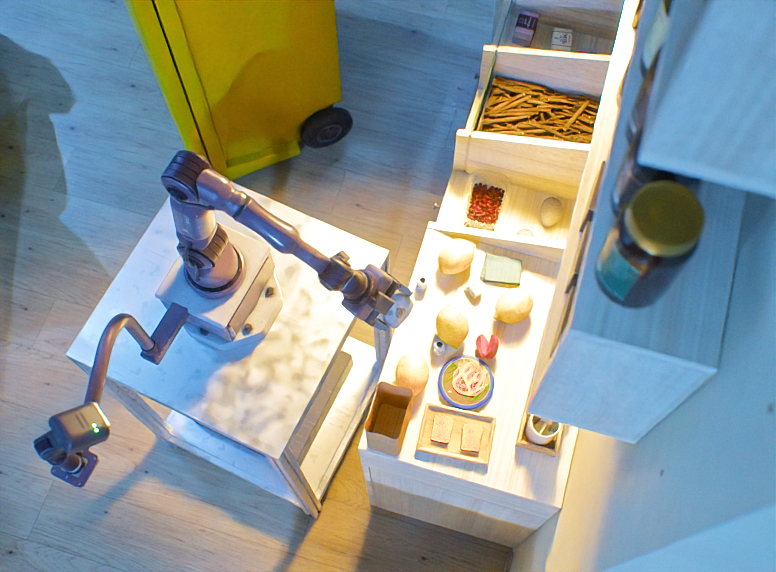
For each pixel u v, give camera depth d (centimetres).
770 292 84.9
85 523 275.5
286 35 268.7
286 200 319.9
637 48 111.5
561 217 233.9
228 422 192.5
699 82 63.7
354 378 278.7
